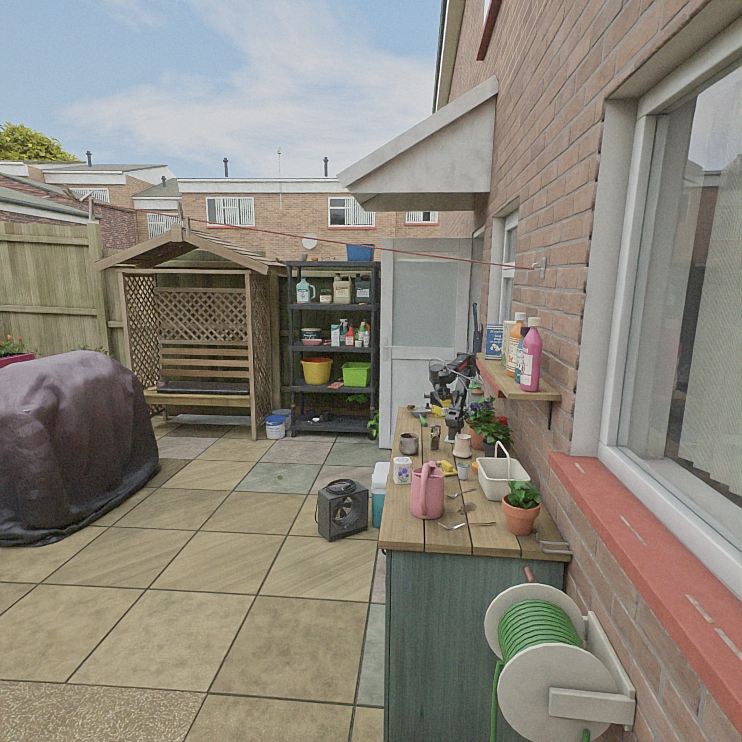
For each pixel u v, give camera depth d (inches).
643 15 43.16
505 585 58.53
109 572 110.95
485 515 64.43
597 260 54.44
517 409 87.91
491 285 129.43
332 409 225.66
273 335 218.29
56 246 222.95
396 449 88.49
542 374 71.41
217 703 77.66
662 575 35.71
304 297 193.91
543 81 77.14
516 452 88.10
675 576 35.63
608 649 44.60
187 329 213.58
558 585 57.88
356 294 194.40
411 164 130.56
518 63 97.85
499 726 62.37
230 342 212.42
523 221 87.72
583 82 57.90
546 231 71.38
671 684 35.33
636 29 44.27
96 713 76.27
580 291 56.11
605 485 50.73
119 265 219.92
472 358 92.28
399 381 183.46
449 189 130.90
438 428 86.75
